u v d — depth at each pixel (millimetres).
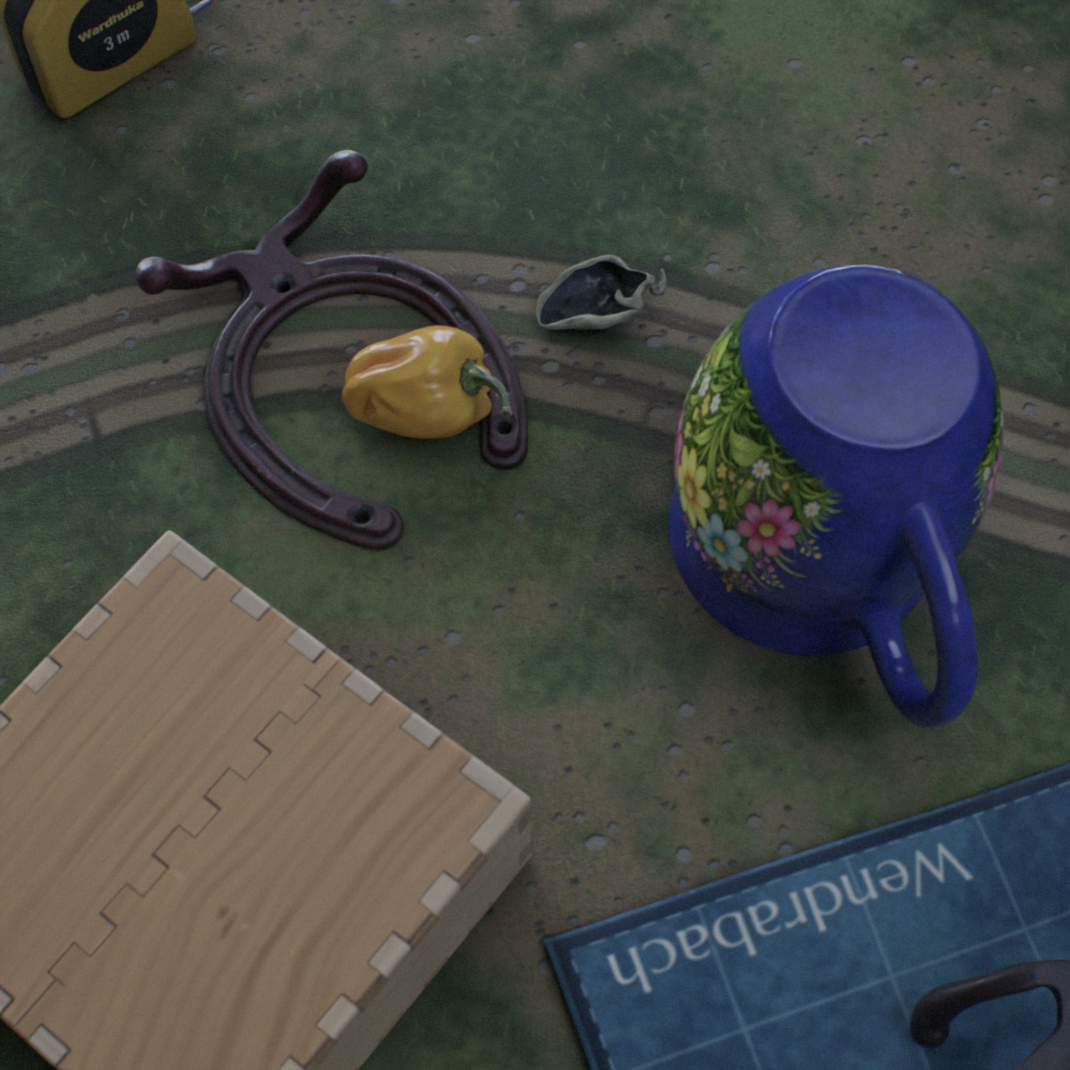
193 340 587
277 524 553
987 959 484
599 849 502
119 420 571
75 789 444
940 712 465
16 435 568
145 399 575
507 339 588
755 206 618
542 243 608
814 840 504
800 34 660
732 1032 474
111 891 431
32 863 434
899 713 524
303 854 437
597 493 560
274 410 573
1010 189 624
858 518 443
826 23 663
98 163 625
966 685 452
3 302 594
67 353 584
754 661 532
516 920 492
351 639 534
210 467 563
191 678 460
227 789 445
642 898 495
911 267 606
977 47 659
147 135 632
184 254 605
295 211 601
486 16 662
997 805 505
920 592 533
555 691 526
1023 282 603
